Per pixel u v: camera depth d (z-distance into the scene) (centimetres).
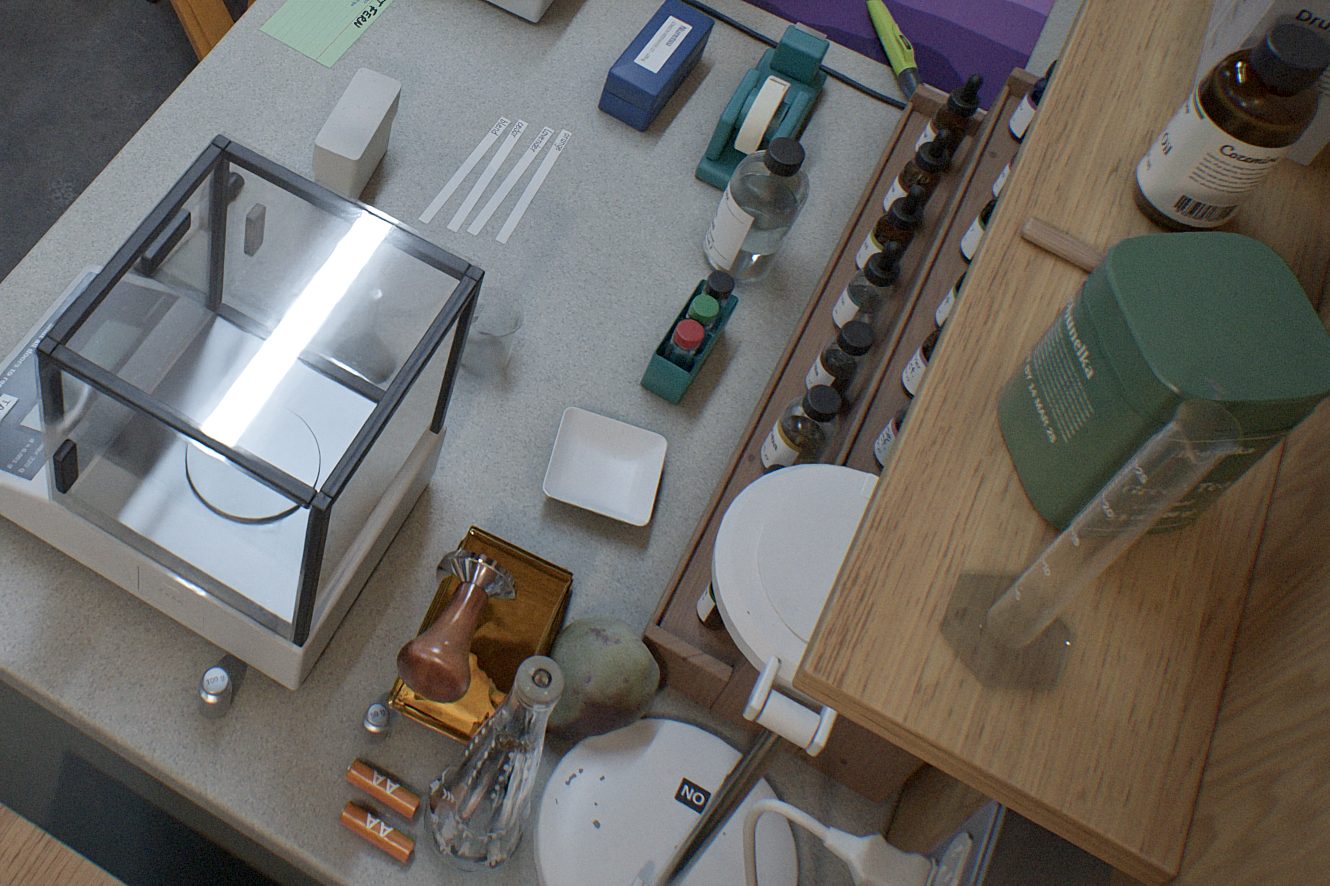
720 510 120.3
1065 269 78.9
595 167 142.8
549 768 110.6
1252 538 70.8
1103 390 65.0
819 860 108.6
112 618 114.2
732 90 149.8
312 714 111.4
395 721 111.6
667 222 139.9
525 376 129.2
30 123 237.5
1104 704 65.6
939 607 67.5
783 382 127.5
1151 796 63.5
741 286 136.5
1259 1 81.6
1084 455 66.7
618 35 152.7
